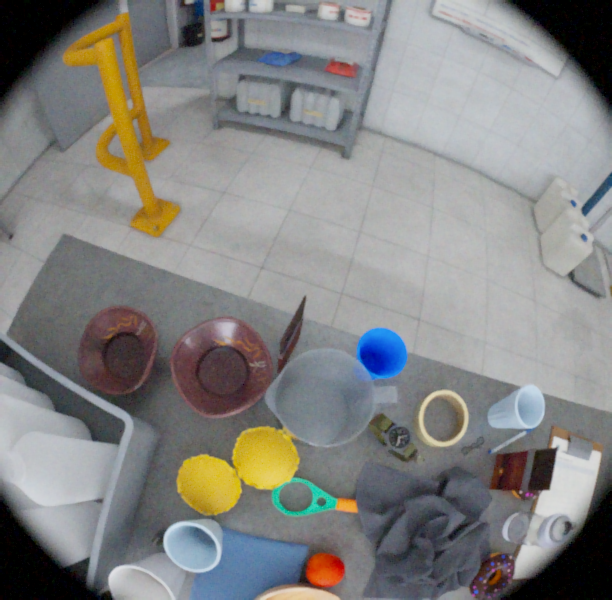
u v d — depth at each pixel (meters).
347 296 1.526
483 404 0.475
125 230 1.596
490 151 1.923
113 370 0.439
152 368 0.415
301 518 0.381
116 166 1.306
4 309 1.295
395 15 1.313
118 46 1.762
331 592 0.294
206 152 1.922
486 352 1.454
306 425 0.446
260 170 1.866
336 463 0.423
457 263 1.684
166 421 0.426
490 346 1.471
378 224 1.747
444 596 0.312
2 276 1.385
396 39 1.468
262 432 0.413
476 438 0.448
